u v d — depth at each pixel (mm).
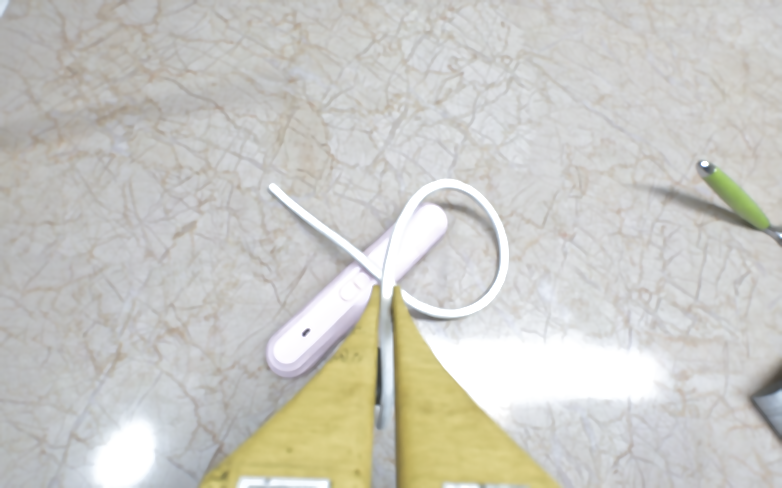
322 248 262
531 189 286
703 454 235
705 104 323
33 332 233
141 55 303
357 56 316
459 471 82
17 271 244
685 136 311
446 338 248
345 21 327
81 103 286
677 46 342
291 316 246
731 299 268
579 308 259
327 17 328
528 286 262
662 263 274
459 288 259
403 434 94
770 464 235
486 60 323
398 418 102
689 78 331
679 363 252
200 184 271
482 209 279
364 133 293
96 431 219
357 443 89
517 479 81
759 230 287
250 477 77
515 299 259
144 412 223
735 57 342
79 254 250
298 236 263
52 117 281
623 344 253
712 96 326
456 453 87
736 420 242
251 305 247
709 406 244
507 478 81
